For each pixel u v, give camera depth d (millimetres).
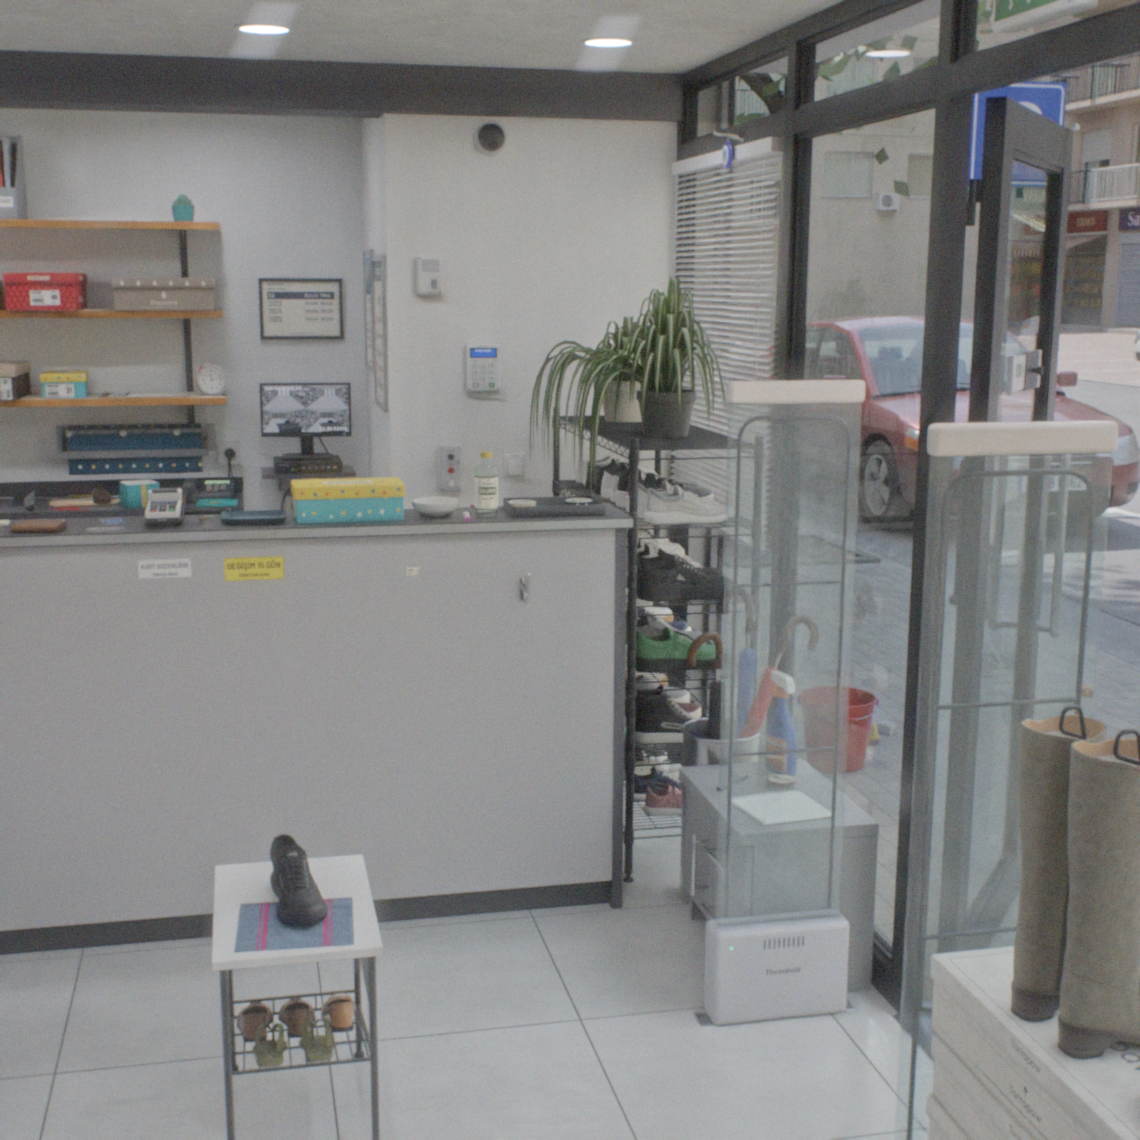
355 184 5820
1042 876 2138
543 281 5100
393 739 3955
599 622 4014
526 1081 3283
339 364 5941
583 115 4961
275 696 3864
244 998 3655
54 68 4591
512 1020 3552
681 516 4240
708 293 4756
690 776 3961
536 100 4919
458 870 4066
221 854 3916
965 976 2328
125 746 3806
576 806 4104
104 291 5699
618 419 4883
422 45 4424
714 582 4312
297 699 3878
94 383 5757
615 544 3981
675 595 4288
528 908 4174
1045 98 7310
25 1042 3440
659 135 5087
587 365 4451
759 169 4269
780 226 9317
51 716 3752
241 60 4701
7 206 5312
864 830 3621
